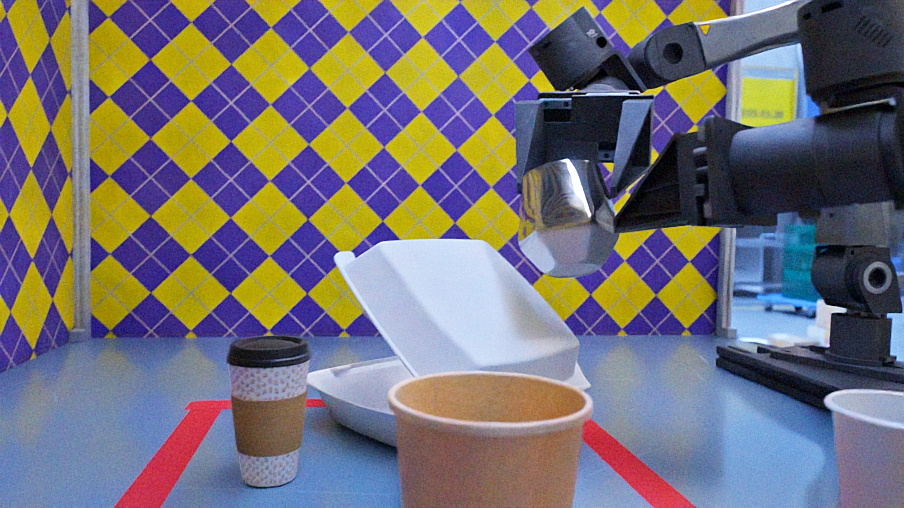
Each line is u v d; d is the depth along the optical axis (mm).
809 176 425
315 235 1143
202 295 1121
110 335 1102
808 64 425
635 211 541
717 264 1257
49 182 981
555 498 352
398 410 358
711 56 731
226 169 1115
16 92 879
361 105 1142
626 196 1222
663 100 1222
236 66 1108
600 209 565
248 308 1133
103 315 1099
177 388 794
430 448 346
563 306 1217
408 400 412
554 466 347
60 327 1026
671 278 1245
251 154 1119
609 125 656
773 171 439
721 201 447
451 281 625
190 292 1117
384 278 598
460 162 1173
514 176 1189
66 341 1048
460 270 650
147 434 628
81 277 1073
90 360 932
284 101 1122
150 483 515
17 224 887
